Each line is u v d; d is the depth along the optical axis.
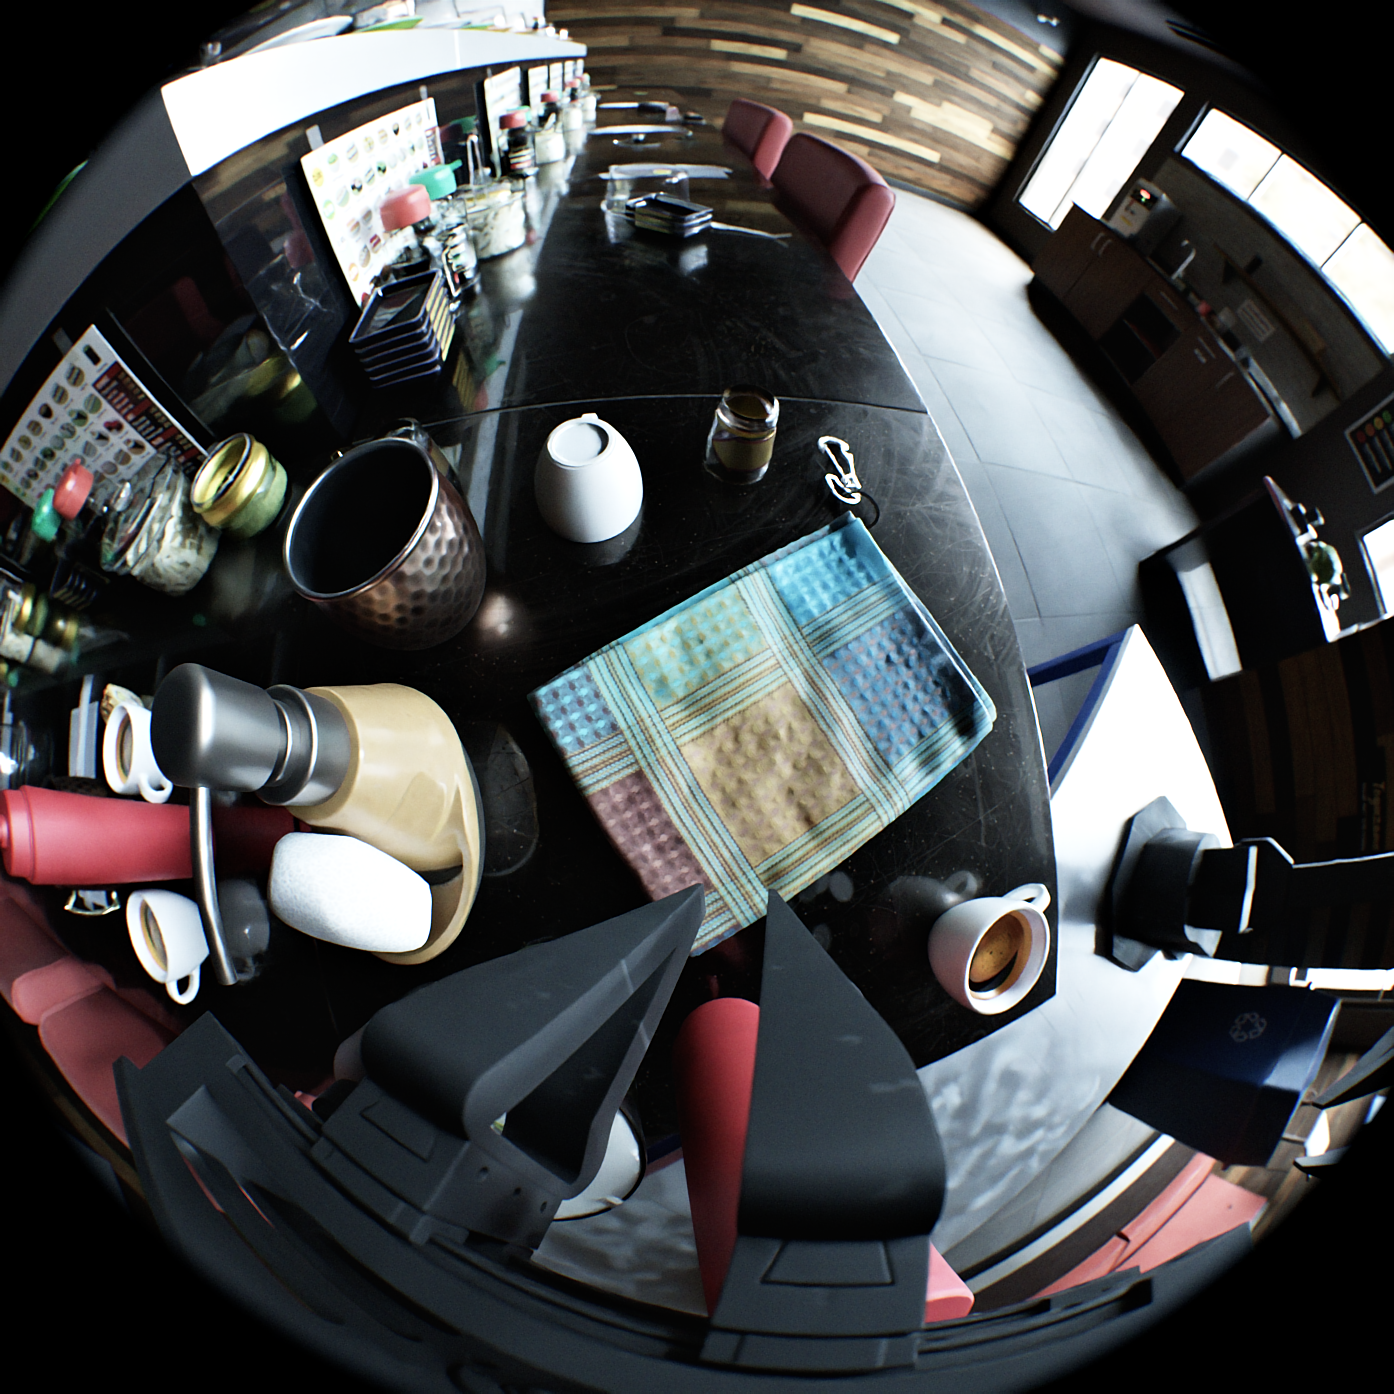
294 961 0.168
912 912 0.229
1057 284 1.944
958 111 1.516
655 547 0.271
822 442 0.306
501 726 0.232
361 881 0.108
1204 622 1.395
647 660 0.236
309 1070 0.141
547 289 0.341
